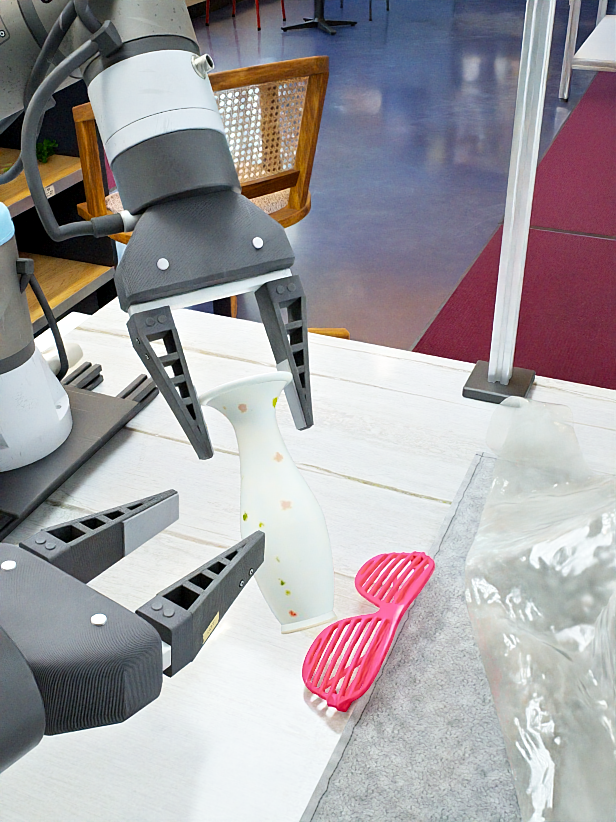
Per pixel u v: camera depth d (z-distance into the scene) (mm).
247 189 2211
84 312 2903
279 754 582
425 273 3250
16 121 2802
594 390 940
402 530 761
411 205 3809
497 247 3418
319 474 827
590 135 4563
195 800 556
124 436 881
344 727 599
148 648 346
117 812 550
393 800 549
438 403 923
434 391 942
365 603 692
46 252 3017
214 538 756
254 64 5961
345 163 4271
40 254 3031
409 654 644
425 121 4827
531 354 2747
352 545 746
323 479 821
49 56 478
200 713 609
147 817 547
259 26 6866
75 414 866
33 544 399
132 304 472
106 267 2936
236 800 555
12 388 777
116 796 559
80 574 411
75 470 831
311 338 1040
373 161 4290
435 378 963
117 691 342
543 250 3389
